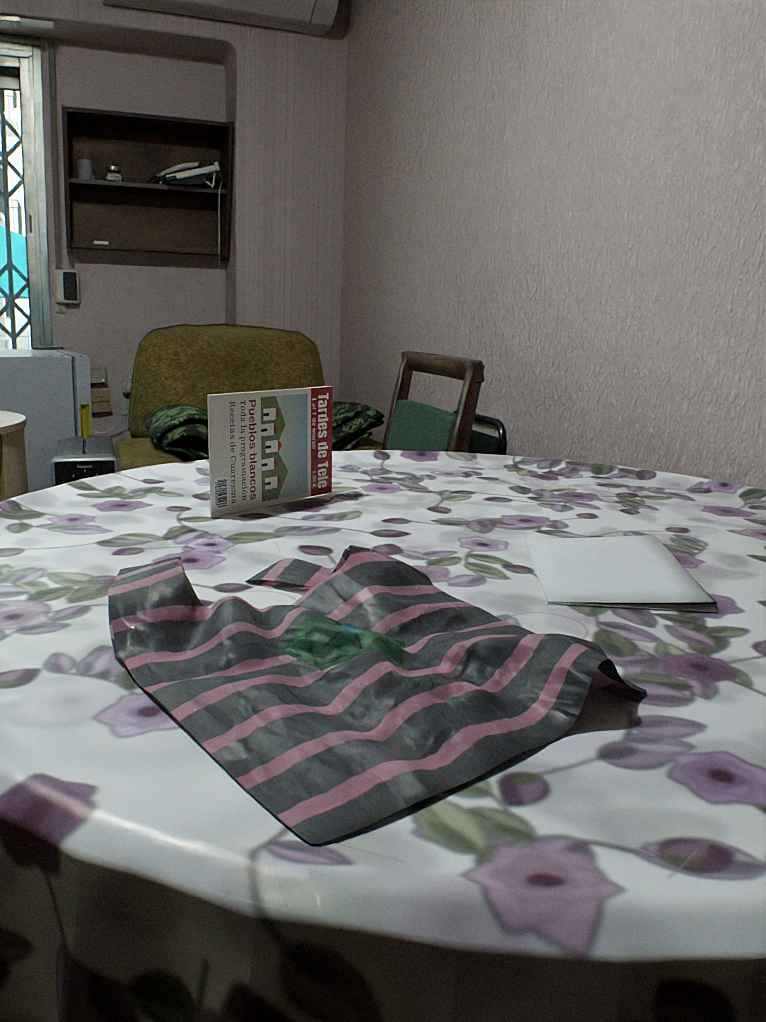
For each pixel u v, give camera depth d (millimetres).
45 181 2909
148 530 875
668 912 307
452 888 316
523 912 307
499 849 361
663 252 1435
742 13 1219
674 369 1429
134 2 2608
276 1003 311
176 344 2622
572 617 659
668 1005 303
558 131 1717
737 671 563
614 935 300
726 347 1308
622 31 1494
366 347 2935
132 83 2935
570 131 1676
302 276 3106
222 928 317
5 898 370
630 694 523
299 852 343
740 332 1278
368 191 2828
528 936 300
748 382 1269
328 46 2929
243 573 742
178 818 361
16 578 702
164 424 2188
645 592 707
